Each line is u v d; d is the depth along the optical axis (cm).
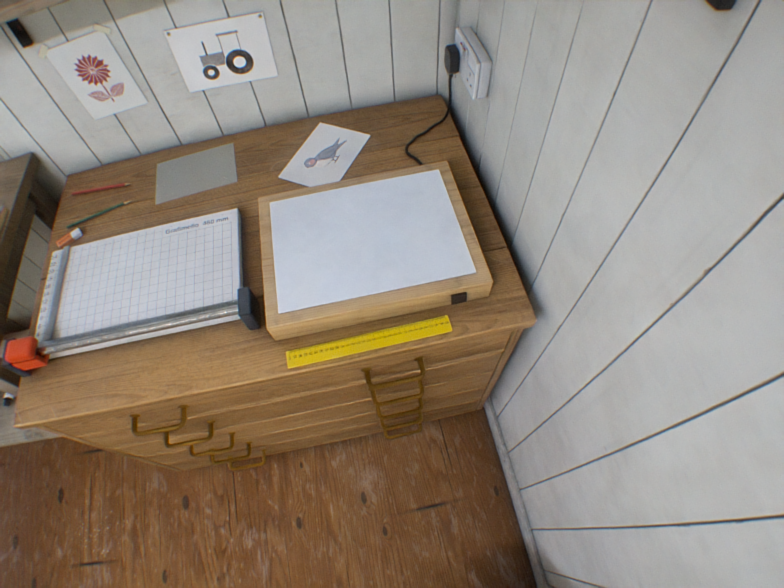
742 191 34.4
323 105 112.0
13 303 151.3
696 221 40.8
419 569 129.3
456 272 80.2
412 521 136.3
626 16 43.1
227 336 83.1
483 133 98.1
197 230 92.5
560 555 101.9
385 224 86.5
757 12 28.3
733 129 33.8
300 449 149.3
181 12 83.7
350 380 91.4
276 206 90.4
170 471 147.0
